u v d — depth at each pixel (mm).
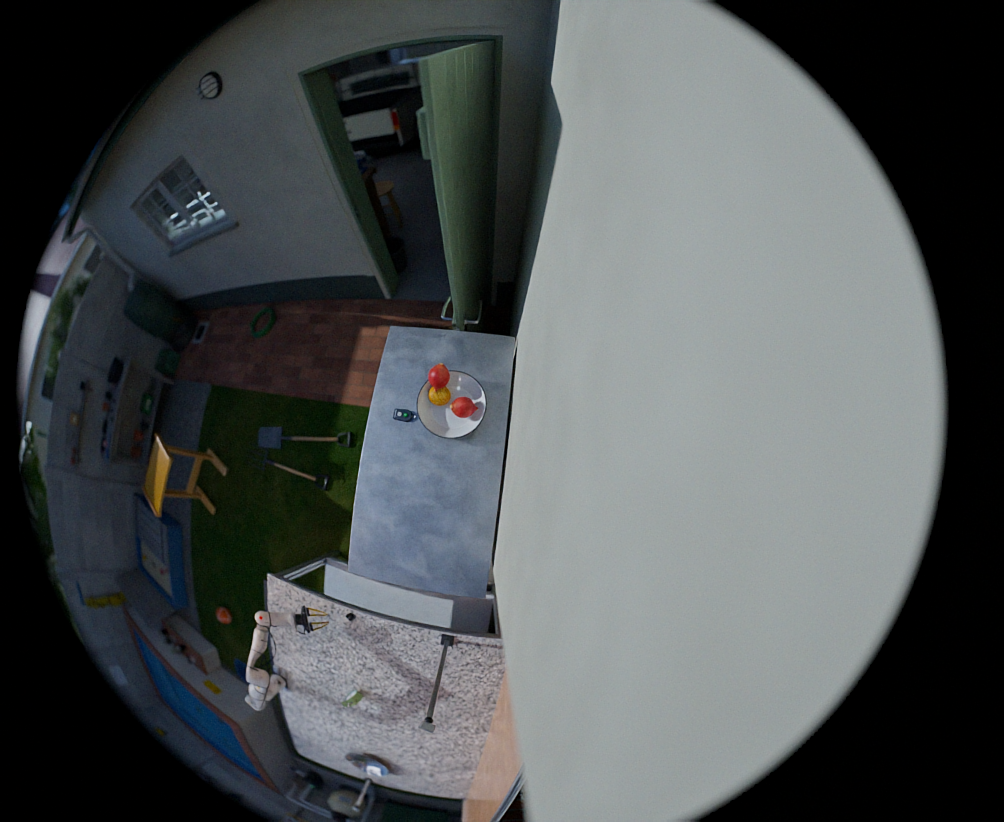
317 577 1784
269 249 1667
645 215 118
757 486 50
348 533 1893
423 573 832
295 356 2269
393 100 2712
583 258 244
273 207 1263
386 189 2171
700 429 80
